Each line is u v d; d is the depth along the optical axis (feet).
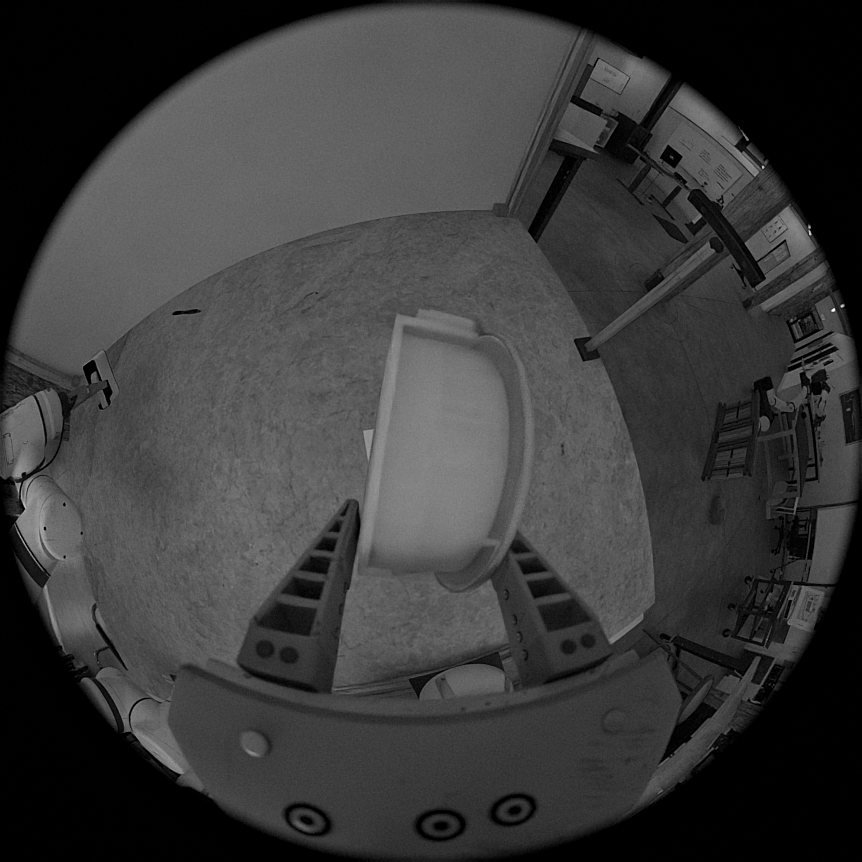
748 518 4.759
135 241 0.860
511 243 2.123
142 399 1.518
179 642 1.172
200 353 1.654
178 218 1.006
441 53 0.442
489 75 0.641
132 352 1.564
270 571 1.460
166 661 1.063
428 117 1.044
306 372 1.716
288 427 1.642
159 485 1.433
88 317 0.974
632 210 6.682
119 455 1.393
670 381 4.965
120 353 1.538
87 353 1.269
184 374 1.610
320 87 0.572
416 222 2.062
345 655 1.400
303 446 1.632
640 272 5.635
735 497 4.765
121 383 1.498
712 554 4.336
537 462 1.765
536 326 1.959
